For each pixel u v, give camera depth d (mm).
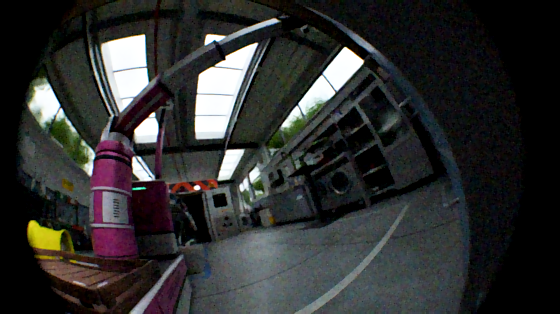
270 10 1734
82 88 1091
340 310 261
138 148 3836
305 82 3587
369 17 117
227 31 1960
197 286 650
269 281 651
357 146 2552
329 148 2759
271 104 4301
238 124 4750
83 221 1347
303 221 3382
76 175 1451
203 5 1316
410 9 59
